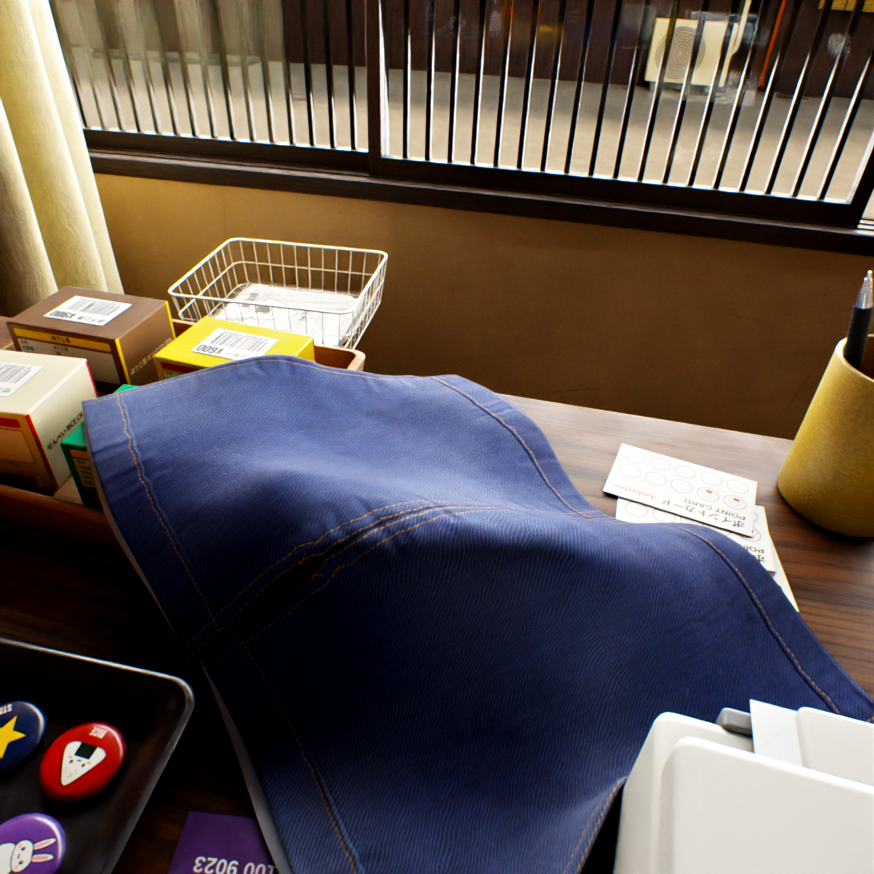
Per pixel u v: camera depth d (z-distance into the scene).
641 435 0.444
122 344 0.417
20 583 0.330
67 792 0.240
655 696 0.276
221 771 0.258
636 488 0.398
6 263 1.207
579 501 0.384
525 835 0.233
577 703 0.274
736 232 1.372
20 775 0.249
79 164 1.393
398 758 0.260
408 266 1.612
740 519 0.377
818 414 0.360
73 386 0.381
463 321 1.662
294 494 0.288
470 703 0.271
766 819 0.143
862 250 1.329
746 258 1.402
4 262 1.206
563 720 0.271
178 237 1.726
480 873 0.224
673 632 0.279
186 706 0.259
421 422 0.415
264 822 0.241
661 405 1.659
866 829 0.142
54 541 0.354
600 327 1.579
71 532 0.348
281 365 0.403
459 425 0.412
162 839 0.238
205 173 1.595
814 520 0.375
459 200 1.481
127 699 0.270
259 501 0.289
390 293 1.668
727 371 1.562
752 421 1.621
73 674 0.275
